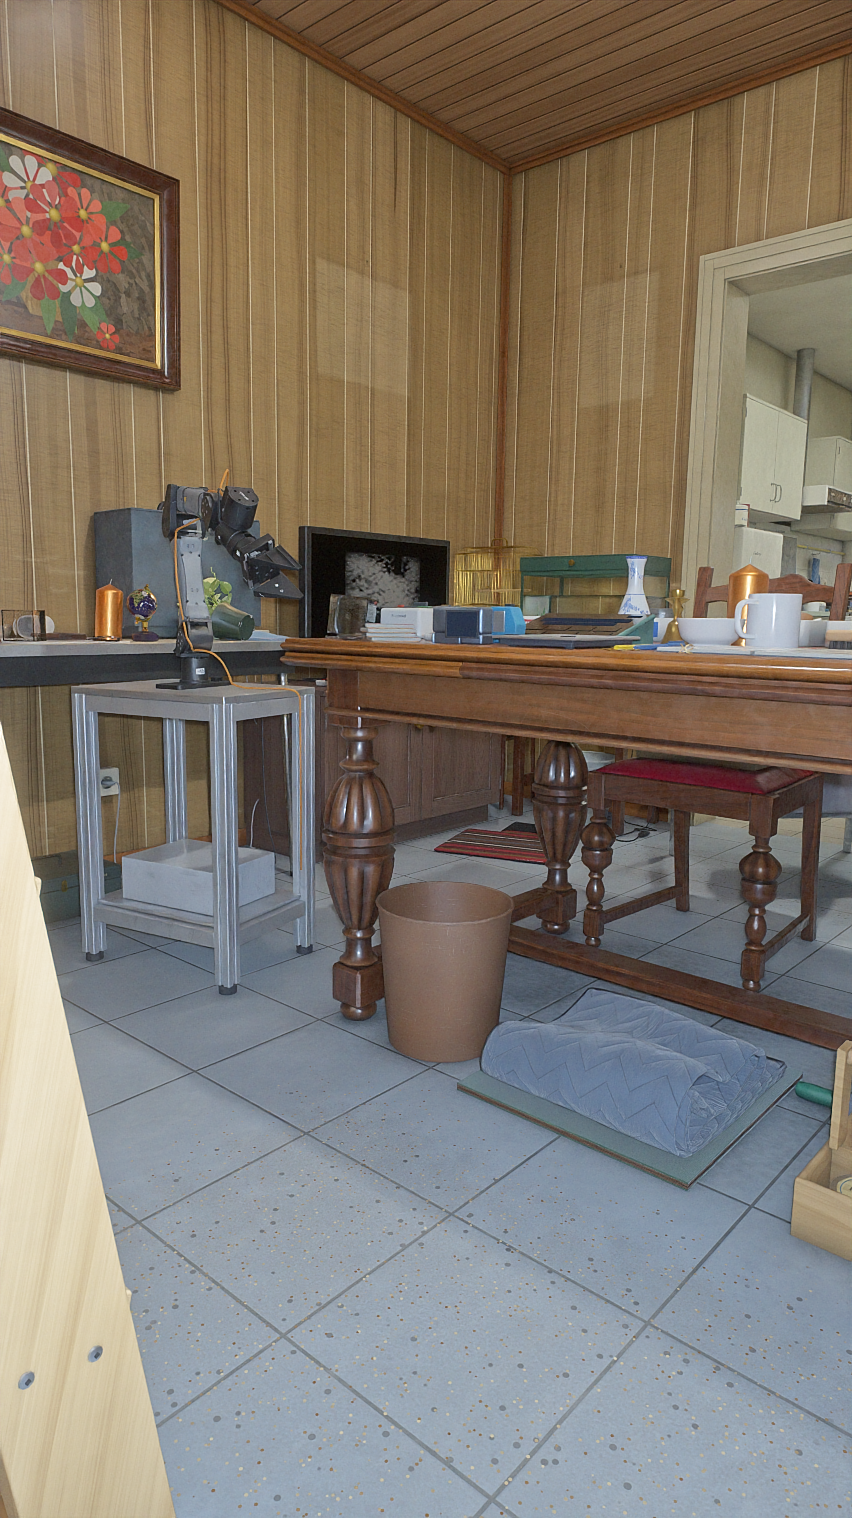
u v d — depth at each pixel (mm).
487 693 1585
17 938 408
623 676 1346
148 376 2847
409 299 3672
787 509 5949
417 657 1602
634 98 3464
